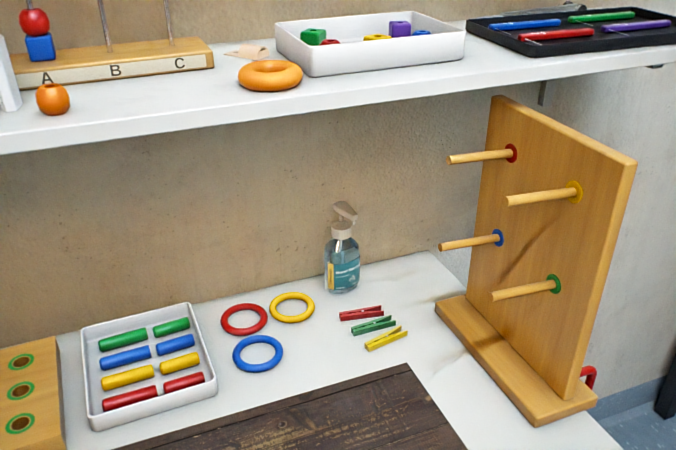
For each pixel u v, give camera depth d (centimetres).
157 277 93.9
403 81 64.2
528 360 82.6
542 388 78.9
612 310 145.5
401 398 79.8
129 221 87.7
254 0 79.3
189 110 56.8
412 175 103.0
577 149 65.7
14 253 83.6
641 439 164.0
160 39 77.3
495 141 79.9
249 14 79.9
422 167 103.0
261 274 101.1
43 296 88.3
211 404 79.5
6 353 84.0
